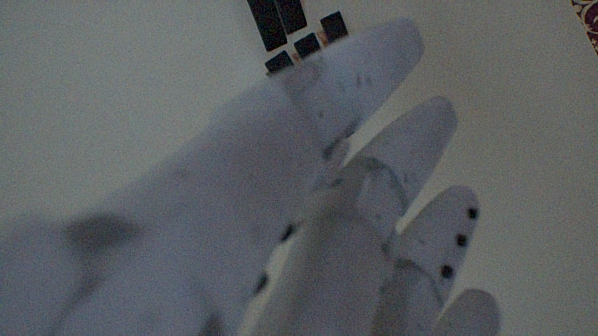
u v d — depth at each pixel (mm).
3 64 207
